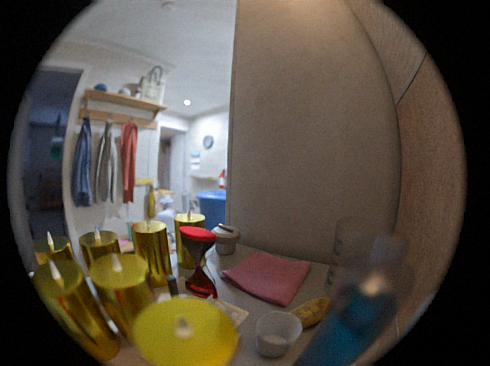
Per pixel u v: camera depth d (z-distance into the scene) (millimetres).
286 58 416
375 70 258
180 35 1062
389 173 275
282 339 139
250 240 512
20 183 581
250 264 356
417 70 86
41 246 81
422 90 96
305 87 394
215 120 3236
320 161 386
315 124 388
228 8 764
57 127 1531
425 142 125
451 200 58
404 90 158
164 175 5189
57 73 771
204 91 2402
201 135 3480
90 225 1026
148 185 1590
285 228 444
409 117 170
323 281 273
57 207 2518
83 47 626
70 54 538
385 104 262
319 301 182
